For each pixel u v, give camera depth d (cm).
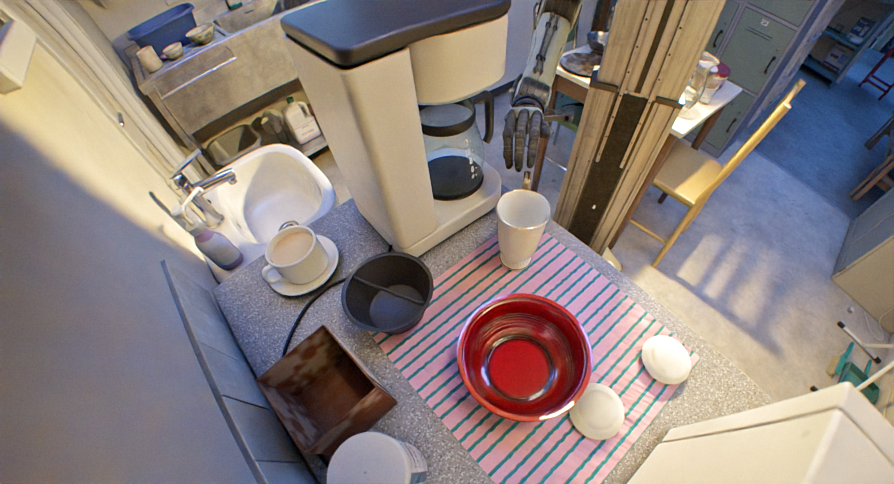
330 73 28.1
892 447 16.2
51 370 15.7
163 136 111.6
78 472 13.8
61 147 30.1
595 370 46.8
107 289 27.2
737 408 44.0
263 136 190.2
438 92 35.1
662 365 45.4
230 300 52.8
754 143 94.1
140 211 47.1
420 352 48.3
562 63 119.0
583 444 42.3
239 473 29.3
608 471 40.8
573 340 43.3
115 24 104.4
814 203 191.6
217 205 73.3
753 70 154.1
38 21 59.7
